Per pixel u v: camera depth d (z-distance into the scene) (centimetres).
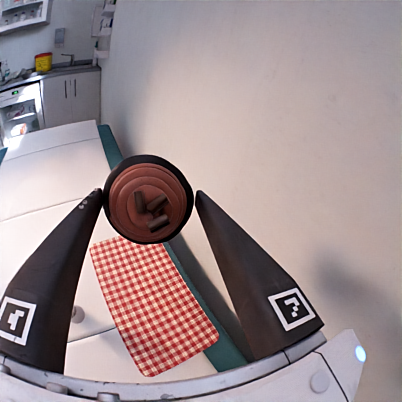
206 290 48.5
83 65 143.4
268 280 5.8
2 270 24.3
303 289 21.7
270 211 24.9
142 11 42.0
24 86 93.6
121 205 10.1
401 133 8.6
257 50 18.8
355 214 14.6
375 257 12.6
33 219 37.1
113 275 34.5
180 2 26.5
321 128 15.9
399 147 9.1
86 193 49.0
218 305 44.8
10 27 53.4
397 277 10.0
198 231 43.9
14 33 70.1
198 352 26.6
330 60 12.1
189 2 24.5
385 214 11.5
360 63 9.6
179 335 28.6
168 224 10.3
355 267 14.8
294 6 11.8
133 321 28.6
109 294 31.2
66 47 123.7
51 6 74.8
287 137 19.9
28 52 97.8
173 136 43.2
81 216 7.8
